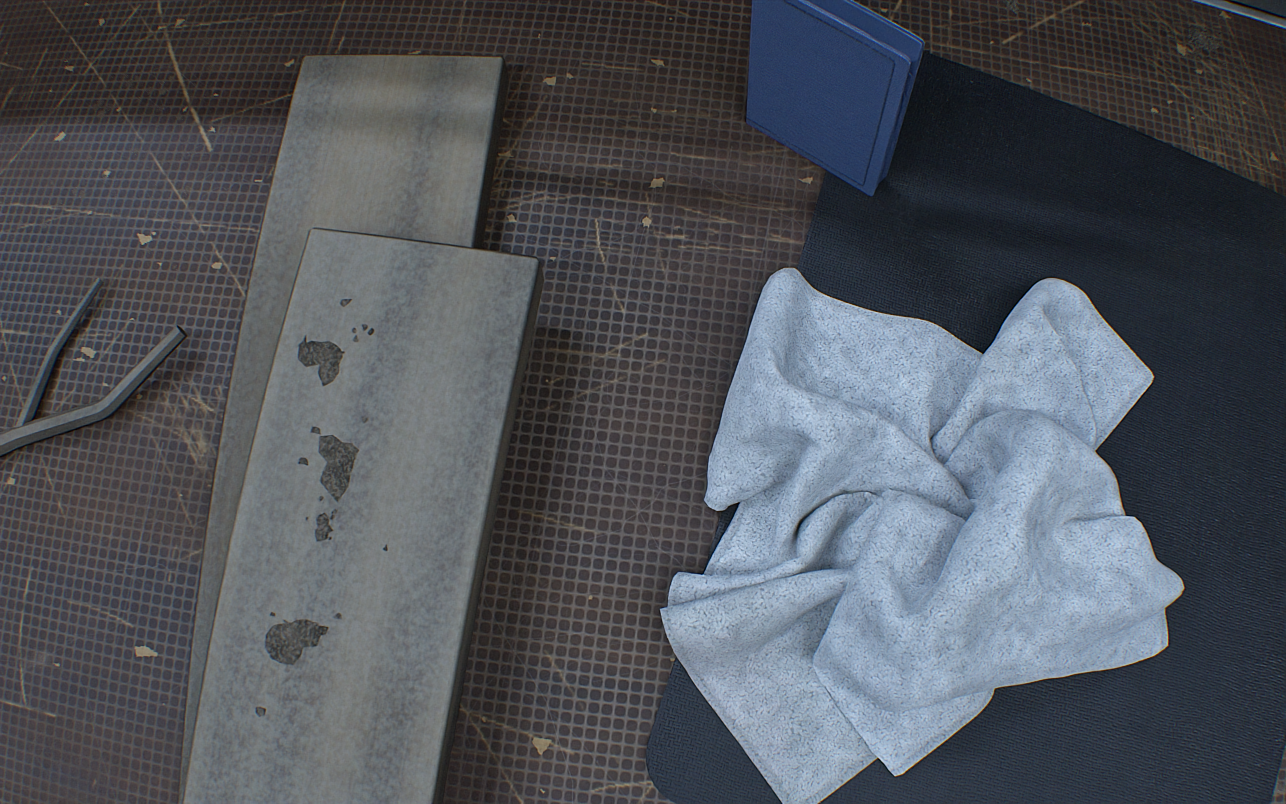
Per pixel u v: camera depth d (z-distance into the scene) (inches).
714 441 16.99
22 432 17.05
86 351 17.80
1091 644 15.66
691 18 19.29
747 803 16.05
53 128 18.91
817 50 15.42
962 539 14.89
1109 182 18.49
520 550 17.03
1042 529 15.61
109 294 18.05
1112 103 19.00
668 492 17.24
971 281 18.00
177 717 16.35
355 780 14.52
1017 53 19.21
